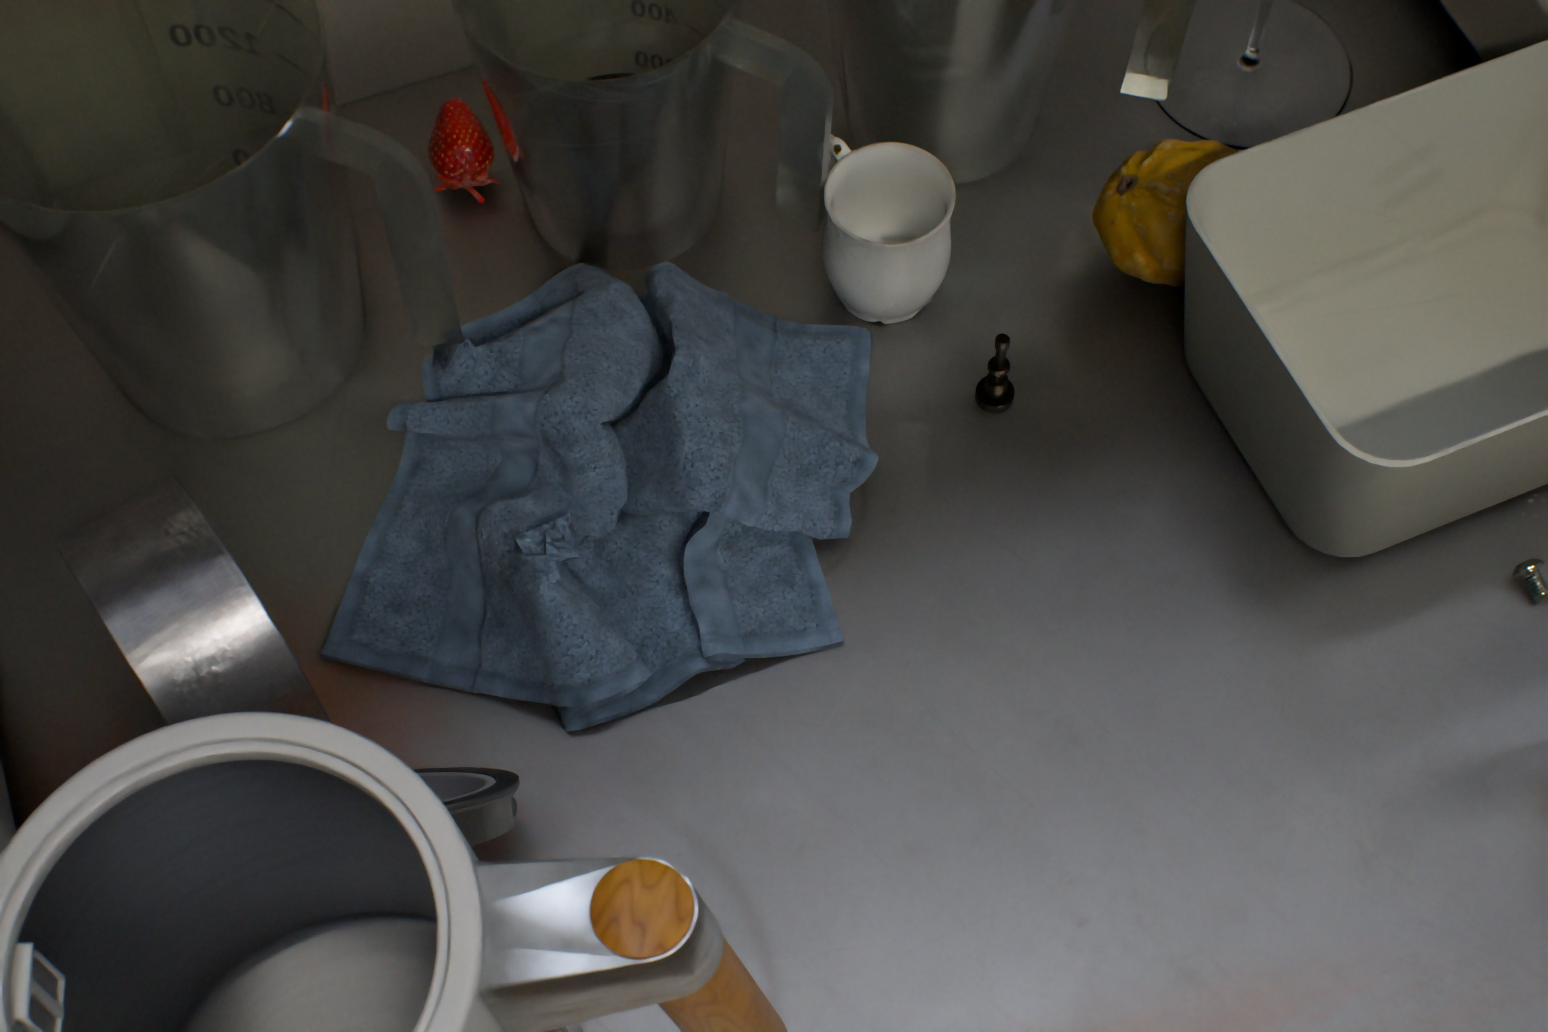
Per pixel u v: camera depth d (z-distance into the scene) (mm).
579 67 972
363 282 916
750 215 929
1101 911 770
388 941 722
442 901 525
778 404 854
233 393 839
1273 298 893
